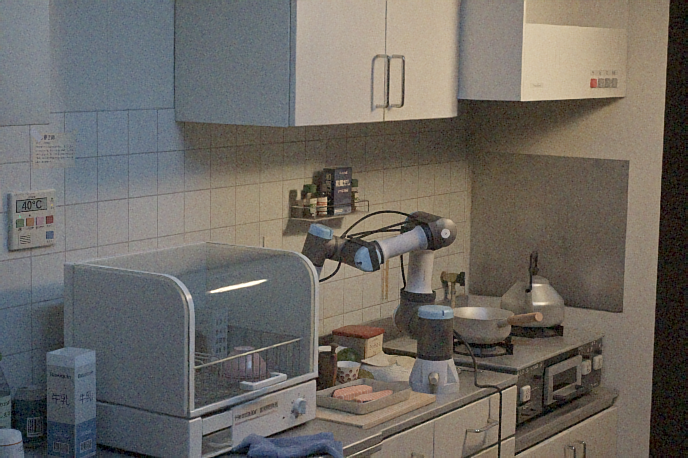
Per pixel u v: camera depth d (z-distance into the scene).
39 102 2.433
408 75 3.480
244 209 3.540
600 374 4.252
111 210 3.127
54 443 2.786
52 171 2.965
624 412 4.287
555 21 4.104
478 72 3.668
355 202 3.818
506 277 4.466
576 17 4.224
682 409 1.323
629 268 4.234
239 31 3.153
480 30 3.654
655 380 1.335
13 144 2.867
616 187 4.229
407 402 3.311
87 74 3.037
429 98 3.576
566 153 4.314
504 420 3.639
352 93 3.275
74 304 2.869
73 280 2.868
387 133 4.082
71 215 3.023
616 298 4.263
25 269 2.924
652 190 4.170
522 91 3.611
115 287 2.801
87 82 3.039
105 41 3.075
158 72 3.229
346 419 3.148
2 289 2.875
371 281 4.077
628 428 4.284
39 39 2.421
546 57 3.712
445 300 4.435
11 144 2.862
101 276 2.819
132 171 3.174
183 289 2.706
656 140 4.149
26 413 2.850
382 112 3.393
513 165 4.415
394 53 3.416
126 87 3.143
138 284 2.765
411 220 3.527
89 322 2.850
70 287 2.871
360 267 3.392
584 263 4.311
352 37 3.256
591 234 4.289
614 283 4.262
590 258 4.298
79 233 3.048
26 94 2.406
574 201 4.310
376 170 4.049
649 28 4.129
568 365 4.007
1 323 2.880
